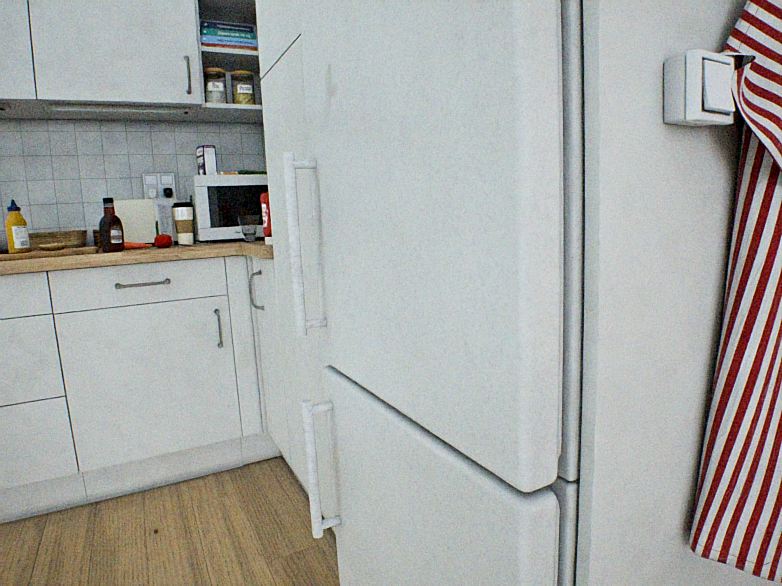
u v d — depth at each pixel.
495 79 0.461
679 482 0.577
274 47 1.316
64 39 1.687
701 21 0.503
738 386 0.539
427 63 0.558
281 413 1.701
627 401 0.511
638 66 0.464
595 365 0.484
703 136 0.524
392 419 0.748
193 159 2.251
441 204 0.566
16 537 1.538
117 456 1.715
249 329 1.885
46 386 1.590
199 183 1.908
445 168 0.551
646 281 0.503
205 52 1.981
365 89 0.703
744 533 0.560
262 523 1.600
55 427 1.615
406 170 0.627
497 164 0.473
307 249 1.245
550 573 0.523
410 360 0.674
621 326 0.492
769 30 0.496
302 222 1.258
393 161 0.654
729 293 0.554
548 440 0.496
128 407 1.716
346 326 0.870
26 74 1.647
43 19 1.649
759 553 0.555
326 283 0.937
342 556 1.044
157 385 1.753
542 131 0.447
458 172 0.530
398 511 0.763
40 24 1.647
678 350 0.543
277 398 1.729
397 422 0.734
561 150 0.477
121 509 1.700
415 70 0.582
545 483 0.503
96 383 1.660
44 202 1.999
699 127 0.519
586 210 0.473
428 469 0.662
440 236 0.575
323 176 0.889
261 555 1.440
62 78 1.699
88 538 1.535
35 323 1.557
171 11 1.835
